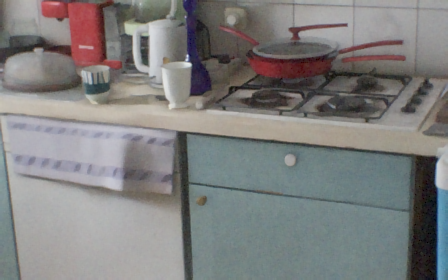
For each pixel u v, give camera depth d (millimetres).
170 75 2252
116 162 2318
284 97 2364
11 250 2644
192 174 2292
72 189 2468
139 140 2288
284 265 2263
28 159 2487
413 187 2077
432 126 2056
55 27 3037
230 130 2181
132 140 2290
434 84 2435
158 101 2382
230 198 2267
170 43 2471
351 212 2137
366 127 2085
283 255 2255
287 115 2193
